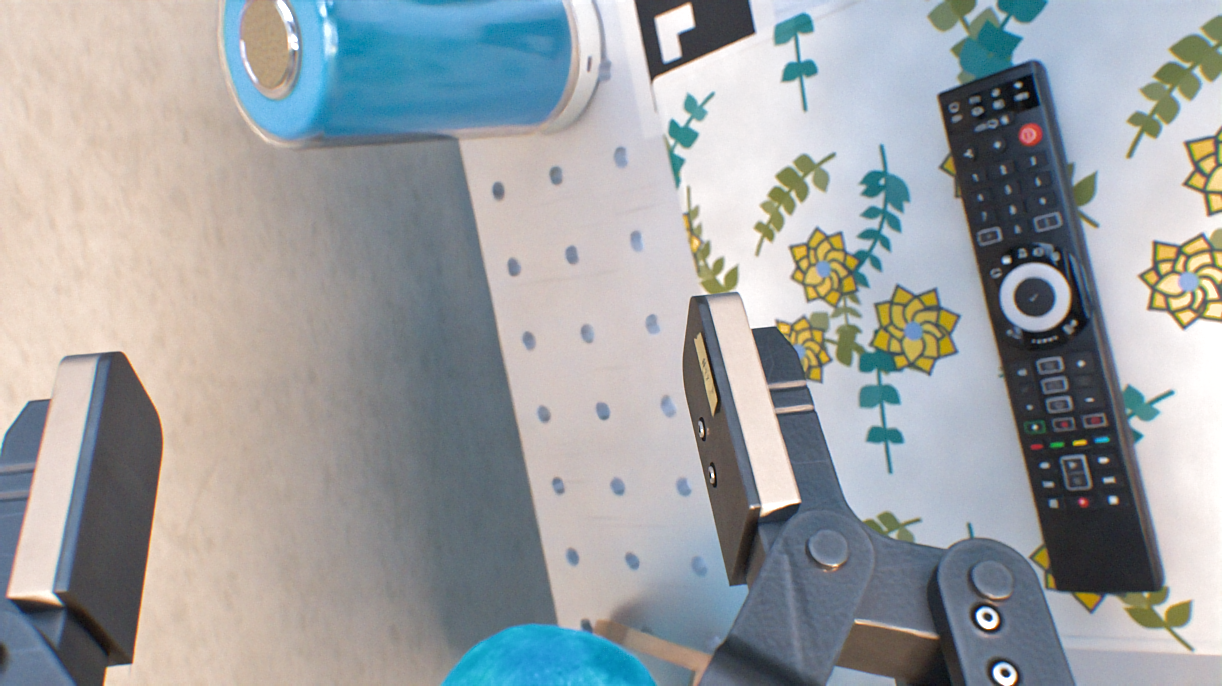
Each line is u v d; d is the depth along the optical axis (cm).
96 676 12.9
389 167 91.1
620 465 66.0
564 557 71.3
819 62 51.3
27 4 69.8
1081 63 43.7
